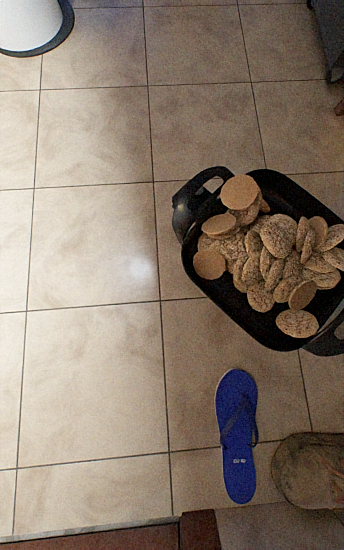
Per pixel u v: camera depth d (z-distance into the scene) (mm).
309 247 348
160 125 549
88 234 486
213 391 429
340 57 488
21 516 381
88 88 566
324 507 343
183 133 546
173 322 453
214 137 546
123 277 469
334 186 527
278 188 427
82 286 463
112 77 574
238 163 533
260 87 581
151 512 387
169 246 486
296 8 642
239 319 386
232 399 415
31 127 537
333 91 585
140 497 391
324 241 377
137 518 384
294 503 349
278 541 332
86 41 596
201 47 603
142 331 448
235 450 397
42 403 417
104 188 510
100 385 426
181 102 564
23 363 431
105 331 446
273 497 396
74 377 427
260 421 420
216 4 637
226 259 376
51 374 427
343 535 333
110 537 363
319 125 562
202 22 621
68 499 387
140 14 621
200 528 357
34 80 566
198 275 407
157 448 407
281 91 580
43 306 453
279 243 323
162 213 501
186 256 404
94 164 522
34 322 446
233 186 362
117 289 464
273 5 642
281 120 561
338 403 431
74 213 495
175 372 434
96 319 450
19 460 397
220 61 595
